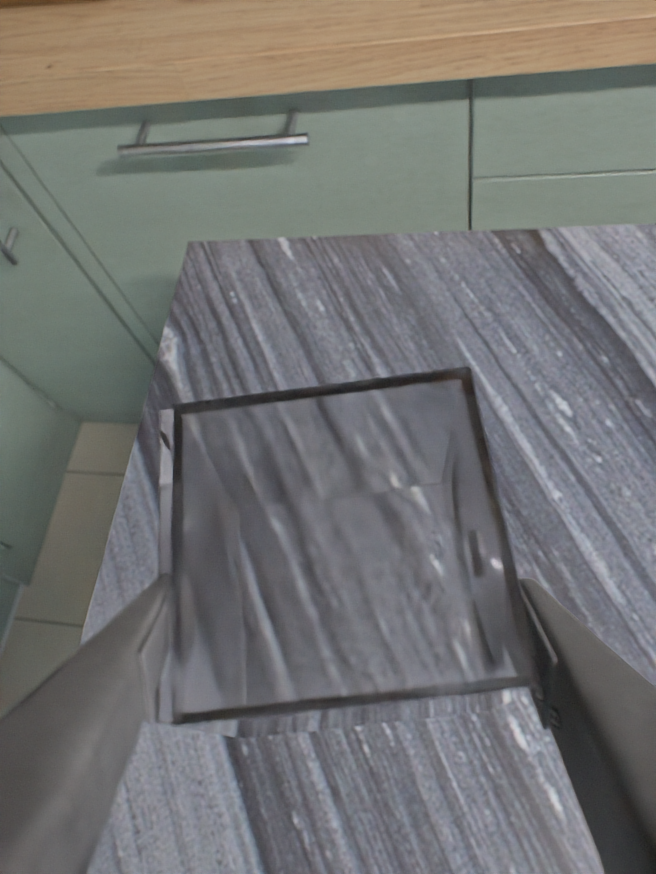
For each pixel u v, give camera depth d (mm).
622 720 111
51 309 1045
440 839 398
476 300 563
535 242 577
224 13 597
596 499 470
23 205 834
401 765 420
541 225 746
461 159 680
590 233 570
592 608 439
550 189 699
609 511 464
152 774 446
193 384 580
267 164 721
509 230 588
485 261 579
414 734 426
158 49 592
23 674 1318
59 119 704
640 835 93
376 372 550
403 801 411
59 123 709
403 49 541
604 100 600
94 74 602
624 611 434
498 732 417
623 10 499
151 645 137
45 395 1339
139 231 849
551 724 131
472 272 576
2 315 1082
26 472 1301
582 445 489
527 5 523
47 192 808
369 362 556
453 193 722
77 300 1012
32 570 1404
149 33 606
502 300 558
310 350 573
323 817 415
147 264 908
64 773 102
